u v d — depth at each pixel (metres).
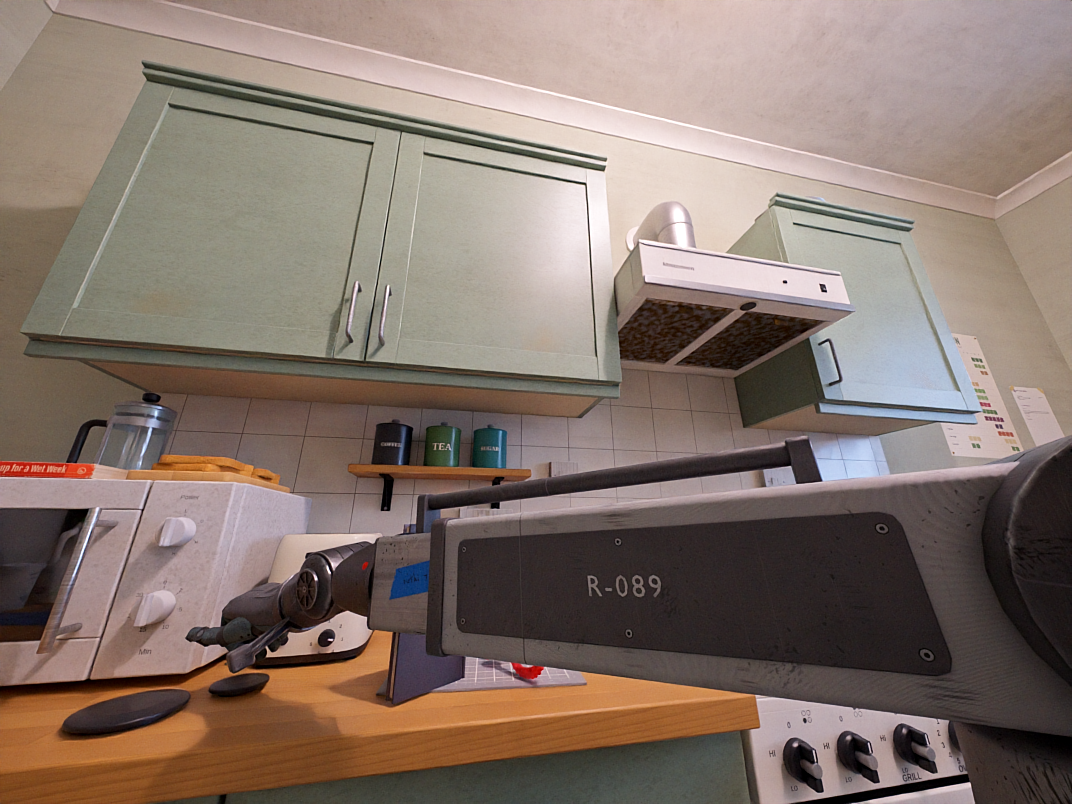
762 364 1.282
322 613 0.376
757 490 0.196
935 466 1.484
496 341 0.906
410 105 1.514
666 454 1.246
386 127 1.039
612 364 0.944
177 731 0.390
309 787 0.394
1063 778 0.127
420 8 1.352
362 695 0.475
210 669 0.566
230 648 0.472
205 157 0.901
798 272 0.994
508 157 1.096
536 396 1.029
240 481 0.655
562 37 1.432
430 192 1.007
